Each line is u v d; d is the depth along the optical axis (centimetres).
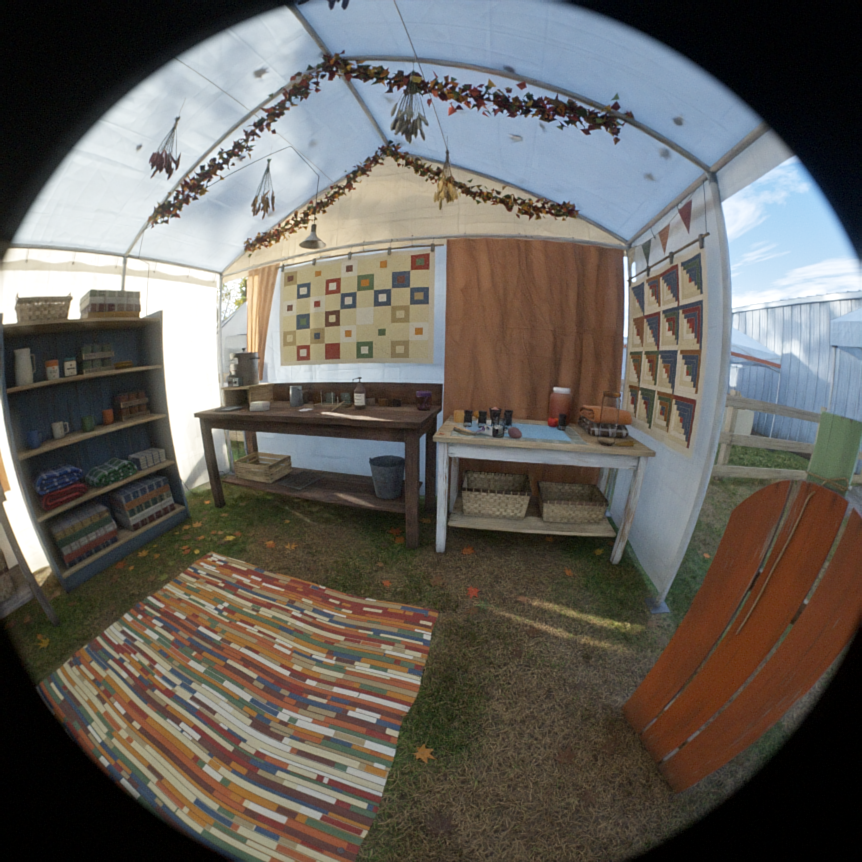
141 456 160.1
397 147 167.2
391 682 94.6
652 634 104.8
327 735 69.8
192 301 215.9
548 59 54.6
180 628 99.3
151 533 159.5
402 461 210.8
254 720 68.9
